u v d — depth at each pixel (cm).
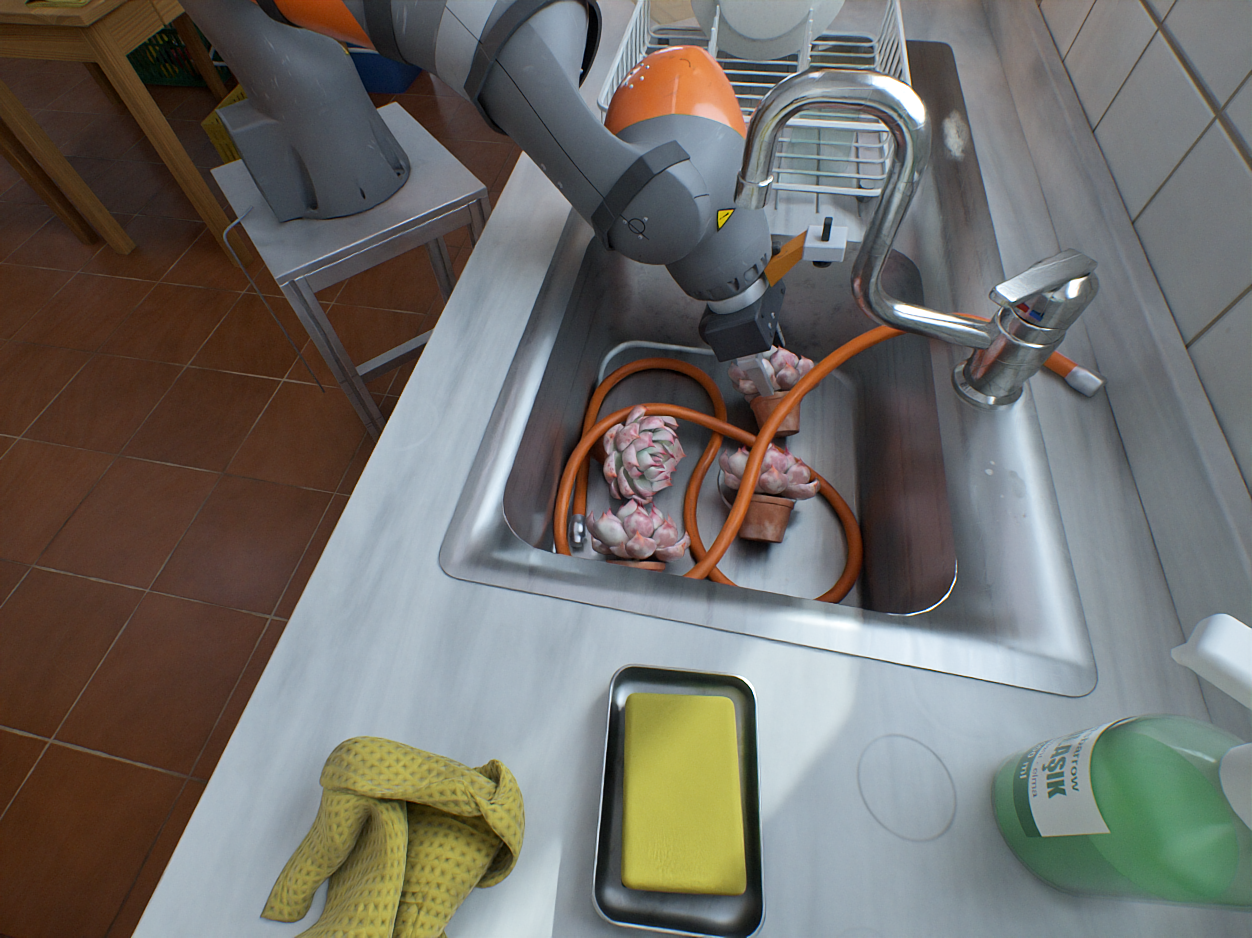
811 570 60.9
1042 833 29.7
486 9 45.9
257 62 84.0
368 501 47.6
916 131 34.9
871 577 57.7
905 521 52.0
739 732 36.9
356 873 32.1
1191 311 44.9
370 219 100.3
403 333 185.9
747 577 60.8
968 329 45.7
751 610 41.0
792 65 82.7
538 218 66.8
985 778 35.1
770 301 61.3
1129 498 44.5
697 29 85.8
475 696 39.0
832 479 66.6
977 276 58.0
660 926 30.8
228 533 149.8
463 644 40.9
